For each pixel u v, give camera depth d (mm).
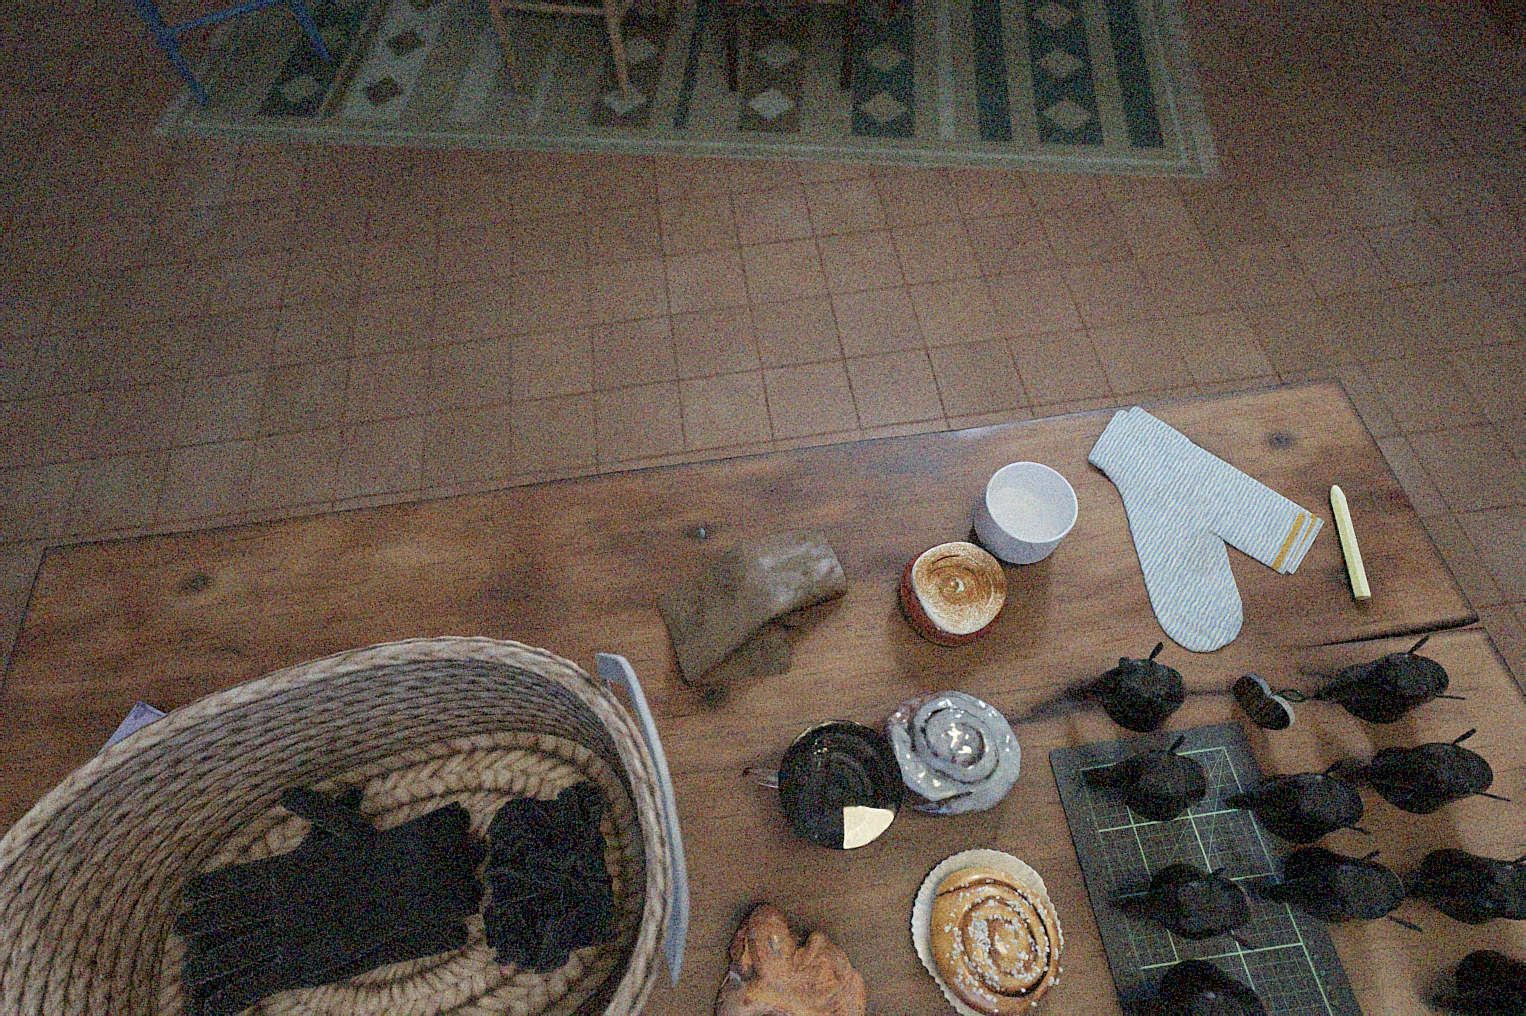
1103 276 1899
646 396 1781
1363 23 2299
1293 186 2014
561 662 538
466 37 2406
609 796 646
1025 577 733
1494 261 1879
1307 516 746
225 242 2046
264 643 726
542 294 1928
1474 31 2265
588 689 526
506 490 792
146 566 765
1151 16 2345
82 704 706
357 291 1954
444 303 1926
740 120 2191
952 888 591
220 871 602
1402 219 1950
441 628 728
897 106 2197
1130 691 589
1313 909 593
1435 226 1936
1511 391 1714
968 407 1740
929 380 1776
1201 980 558
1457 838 621
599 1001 535
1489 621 1485
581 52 2354
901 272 1926
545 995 583
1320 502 756
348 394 1811
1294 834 614
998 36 2326
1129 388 1750
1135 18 2343
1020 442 798
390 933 585
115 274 2006
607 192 2082
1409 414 1696
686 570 747
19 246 2060
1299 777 549
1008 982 556
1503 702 667
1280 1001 573
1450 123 2098
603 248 1991
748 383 1788
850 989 554
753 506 774
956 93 2215
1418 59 2220
